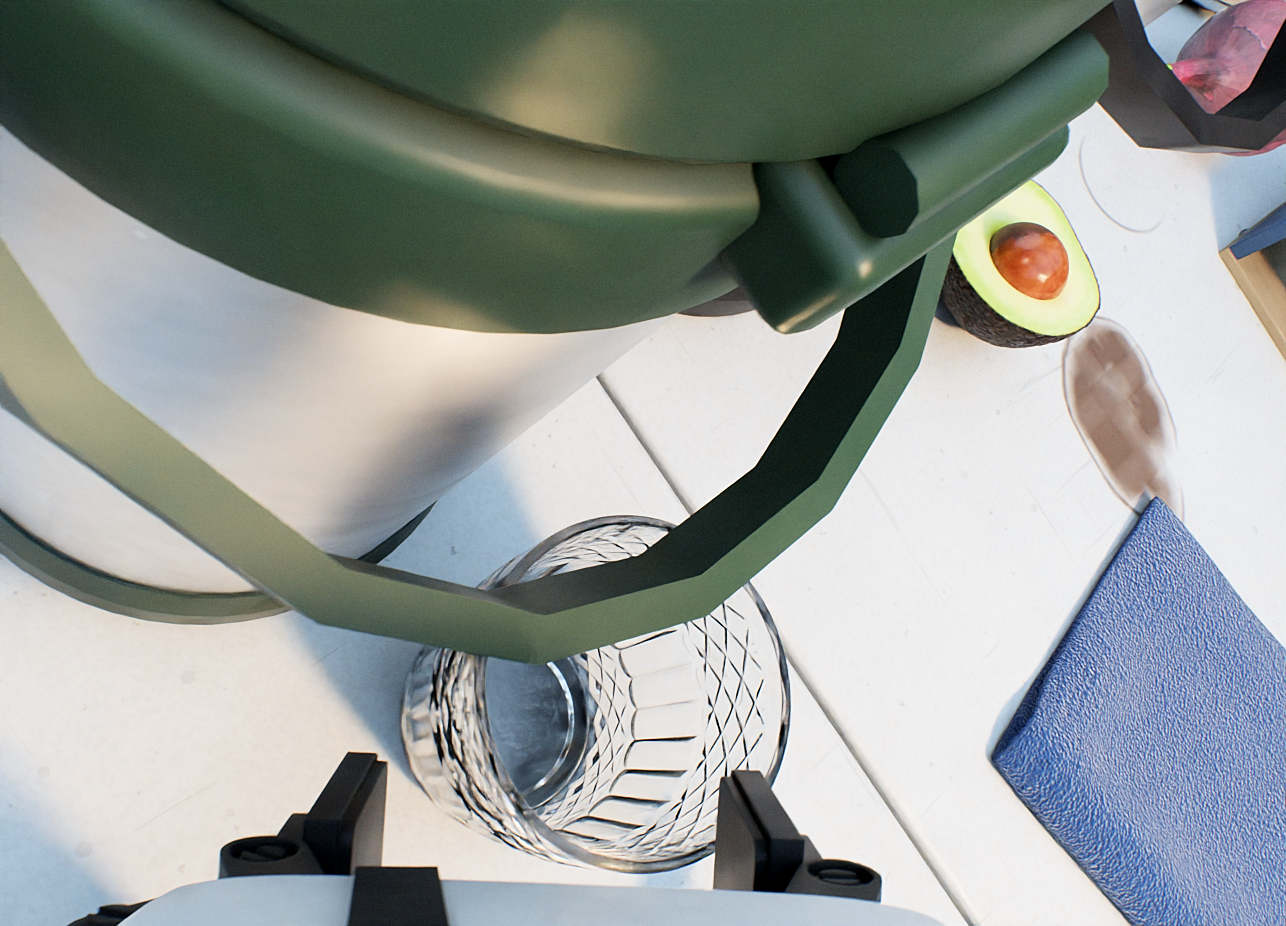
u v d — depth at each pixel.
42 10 0.096
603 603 0.163
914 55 0.092
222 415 0.171
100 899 0.297
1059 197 0.548
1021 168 0.128
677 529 0.189
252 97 0.096
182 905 0.126
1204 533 0.525
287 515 0.223
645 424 0.411
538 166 0.105
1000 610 0.458
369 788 0.189
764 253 0.120
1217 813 0.471
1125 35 0.233
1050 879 0.432
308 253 0.116
